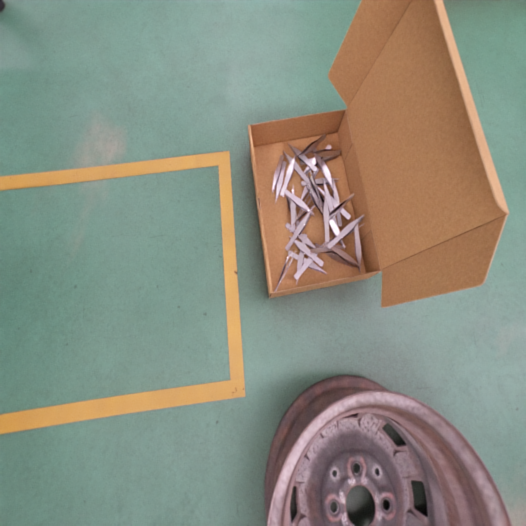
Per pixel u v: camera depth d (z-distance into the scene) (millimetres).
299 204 602
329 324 587
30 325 583
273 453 527
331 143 670
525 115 690
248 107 690
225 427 546
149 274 605
